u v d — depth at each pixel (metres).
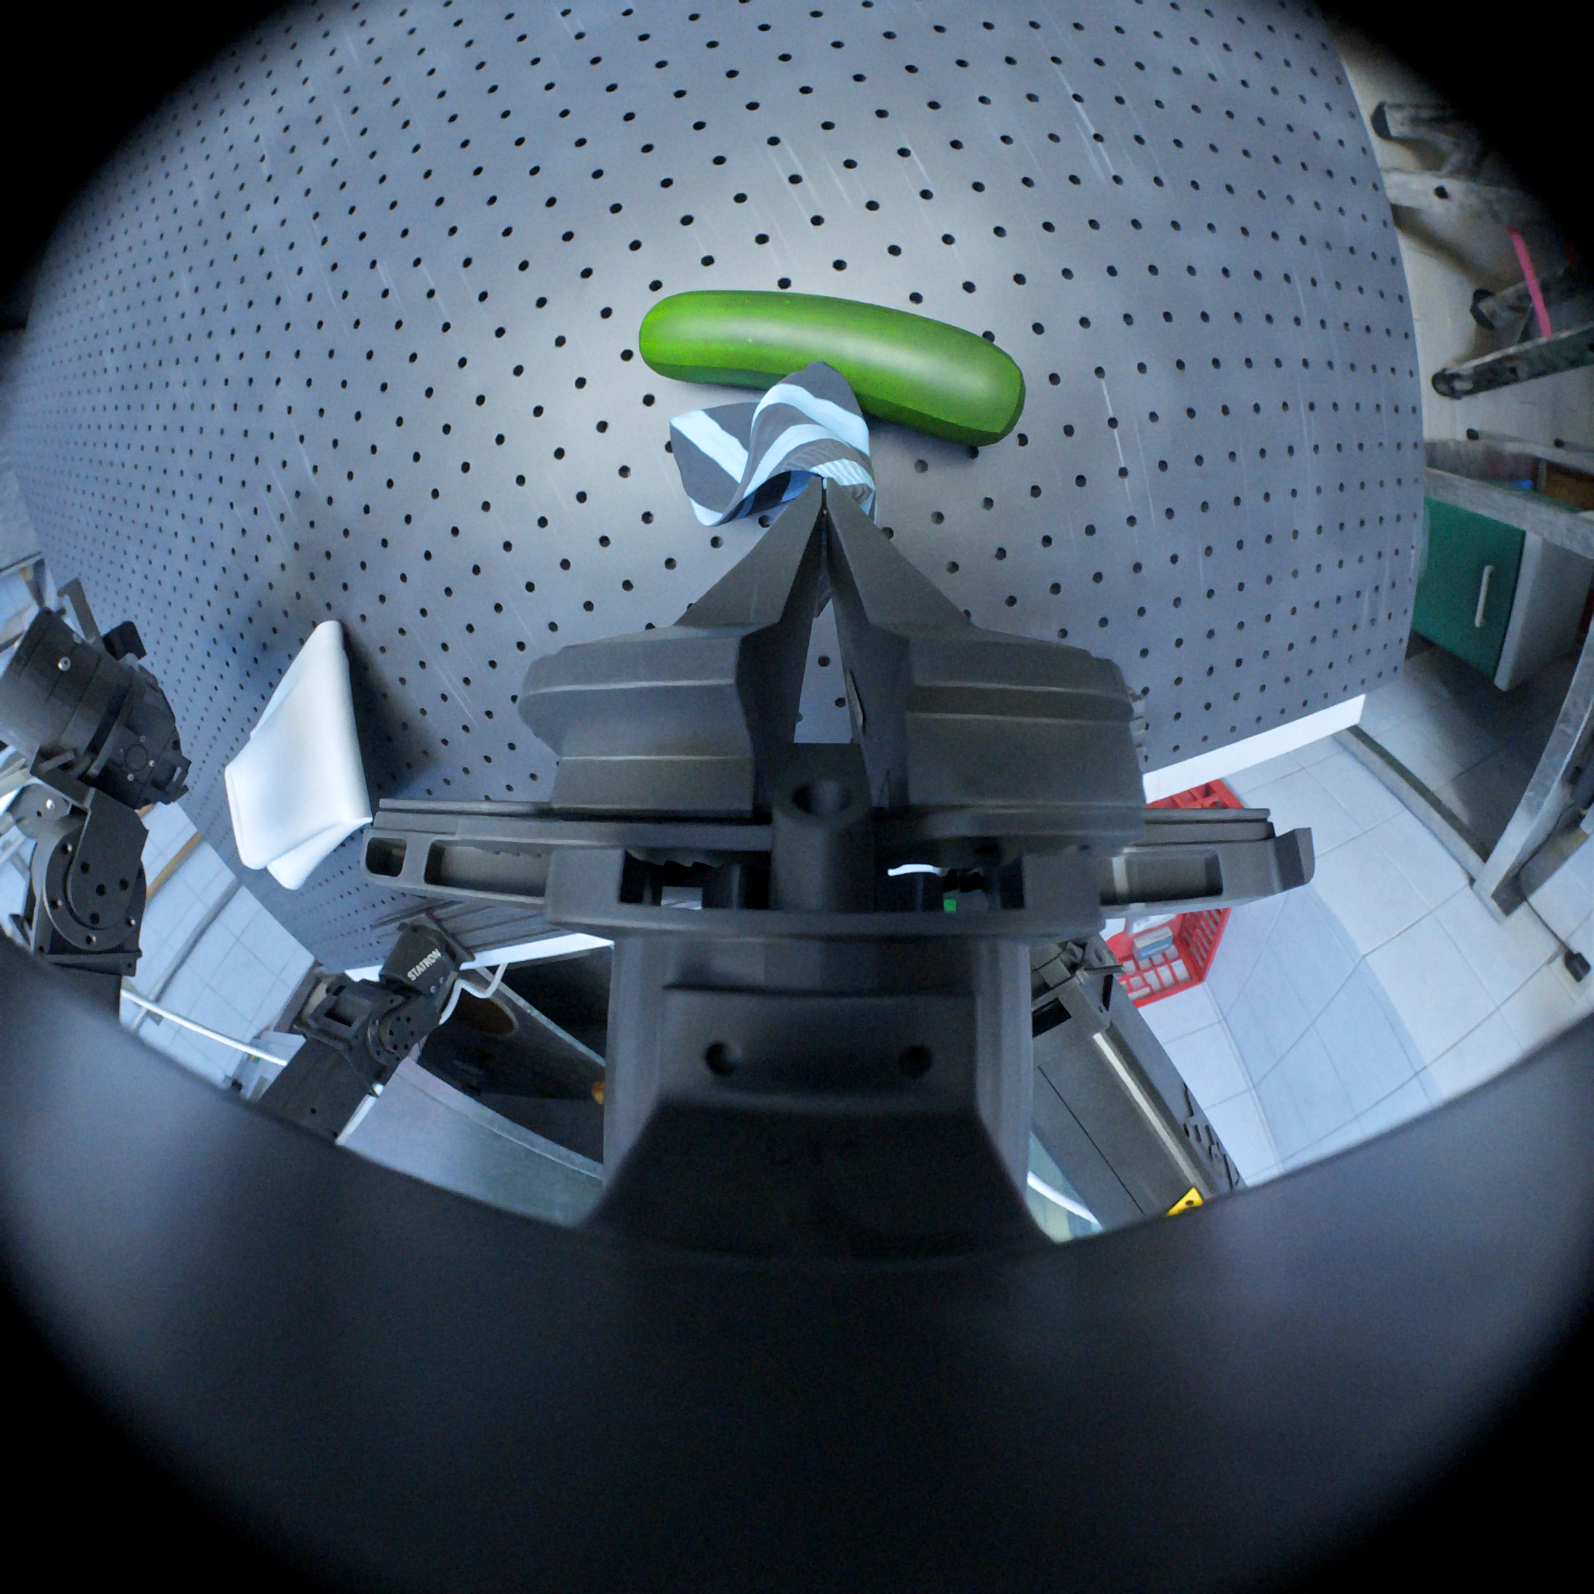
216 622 0.212
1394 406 0.107
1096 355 0.148
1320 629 0.209
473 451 0.180
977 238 0.122
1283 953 0.648
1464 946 0.303
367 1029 0.263
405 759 0.292
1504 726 0.402
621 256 0.129
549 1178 0.826
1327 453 0.144
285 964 1.104
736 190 0.112
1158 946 1.074
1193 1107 0.135
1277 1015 0.669
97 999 0.064
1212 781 0.782
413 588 0.220
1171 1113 0.124
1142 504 0.189
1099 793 0.050
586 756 0.067
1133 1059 0.133
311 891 0.406
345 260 0.094
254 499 0.166
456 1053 1.335
